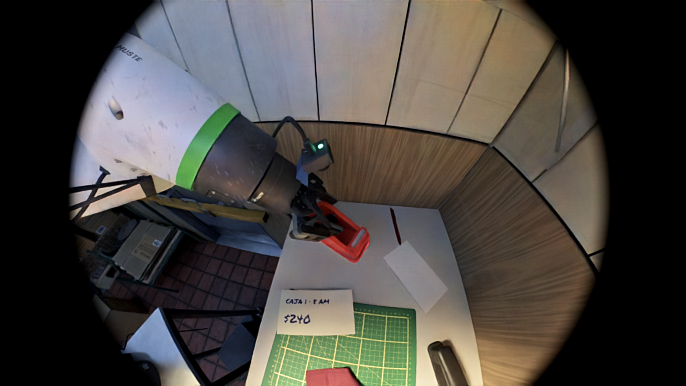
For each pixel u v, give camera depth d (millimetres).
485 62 150
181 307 841
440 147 286
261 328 237
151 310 759
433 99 215
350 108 250
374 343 225
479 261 263
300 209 187
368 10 134
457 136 265
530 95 155
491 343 175
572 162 106
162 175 87
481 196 283
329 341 229
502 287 194
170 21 121
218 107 98
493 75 160
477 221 288
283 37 165
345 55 183
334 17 144
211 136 93
